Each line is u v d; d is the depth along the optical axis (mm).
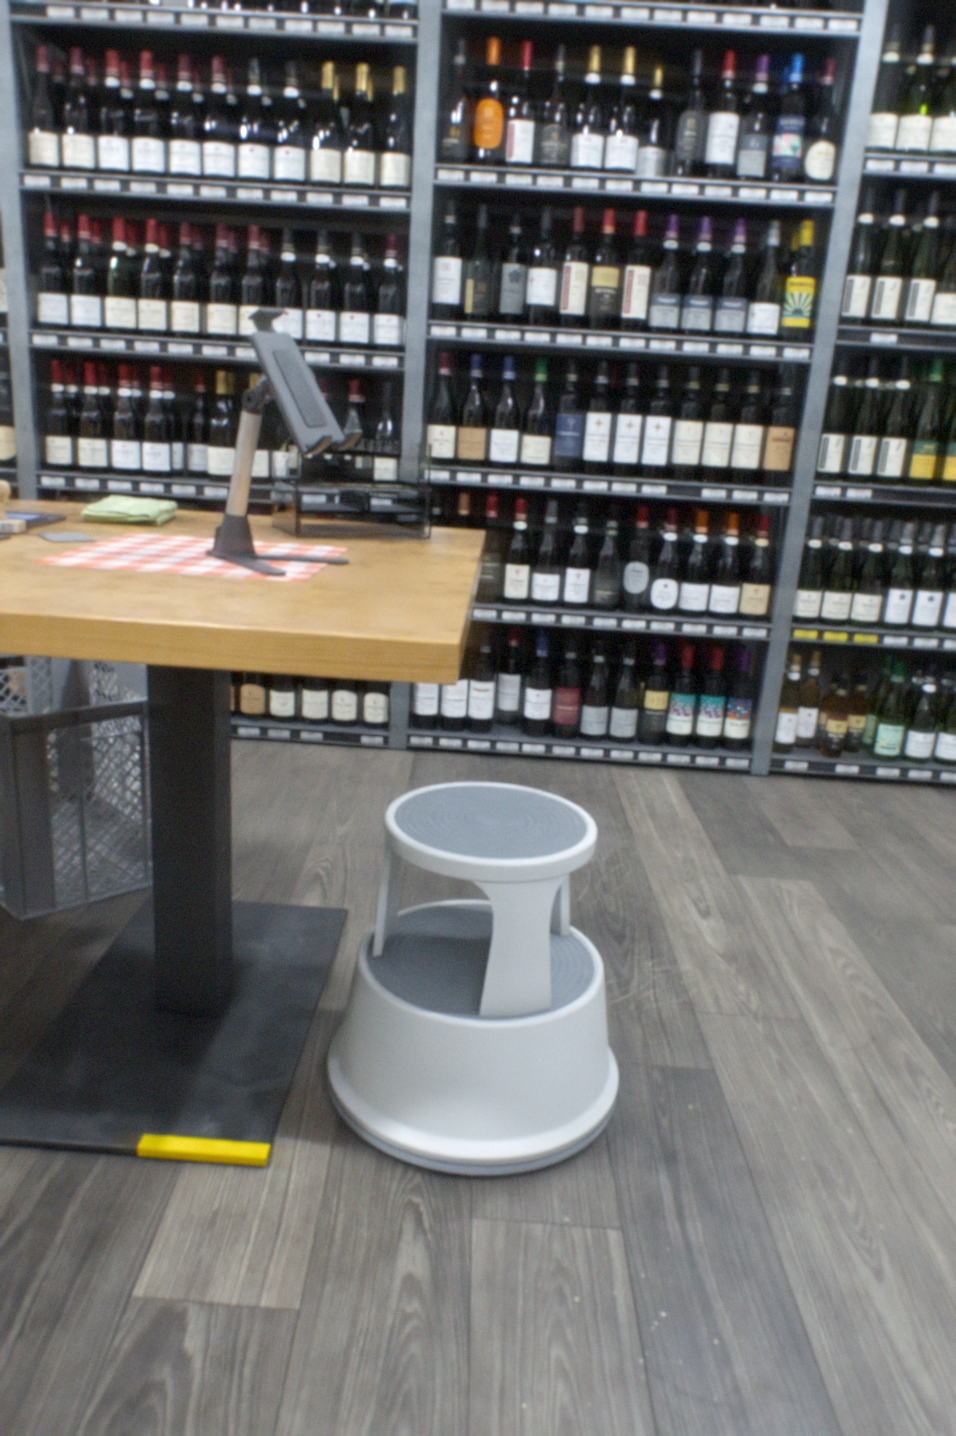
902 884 2370
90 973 1767
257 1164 1367
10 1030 1628
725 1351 1143
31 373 2816
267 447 2879
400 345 2788
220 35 2648
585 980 1475
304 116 2729
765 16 2491
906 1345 1166
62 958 1841
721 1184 1395
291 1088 1533
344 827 2488
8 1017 1660
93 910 2017
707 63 2817
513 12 2507
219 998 1671
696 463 2834
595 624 2937
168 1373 1076
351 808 2607
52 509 1864
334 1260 1231
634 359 3076
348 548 1609
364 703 3077
